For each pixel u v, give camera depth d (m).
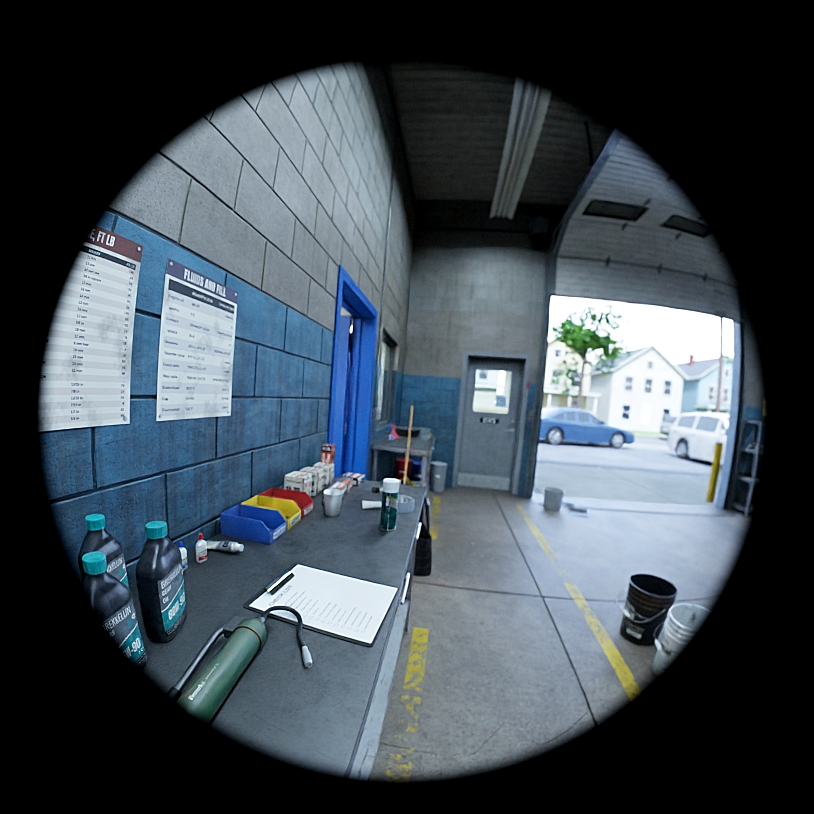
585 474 6.729
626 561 2.753
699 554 2.820
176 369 0.800
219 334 0.953
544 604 2.108
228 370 1.015
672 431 10.727
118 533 0.648
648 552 2.935
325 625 0.643
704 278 4.119
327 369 1.872
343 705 0.457
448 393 4.876
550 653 1.629
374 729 0.961
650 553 2.911
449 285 4.772
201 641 0.547
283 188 1.187
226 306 0.969
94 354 0.567
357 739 0.399
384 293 3.174
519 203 4.535
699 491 5.545
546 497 4.239
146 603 0.505
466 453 5.050
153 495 0.753
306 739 0.384
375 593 0.777
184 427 0.849
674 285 4.218
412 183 4.228
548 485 5.571
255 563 0.864
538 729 1.134
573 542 3.178
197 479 0.913
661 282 4.248
